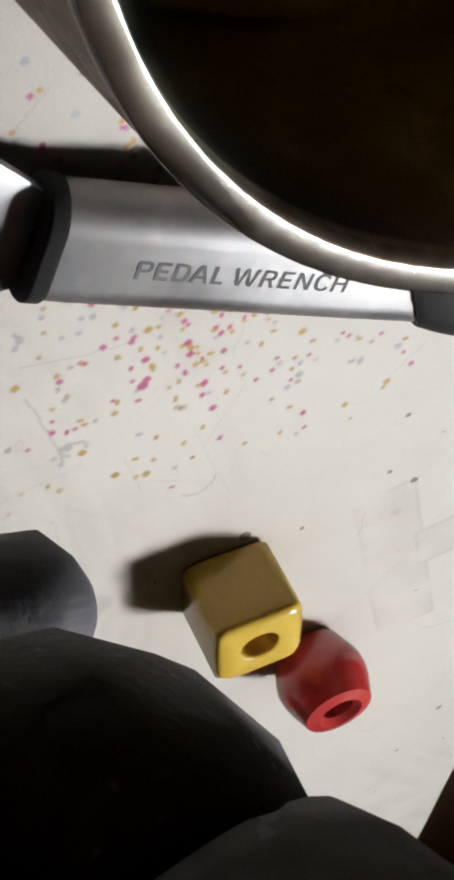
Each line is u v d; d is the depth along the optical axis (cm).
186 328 31.5
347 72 10.9
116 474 34.2
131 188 26.8
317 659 42.6
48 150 26.5
